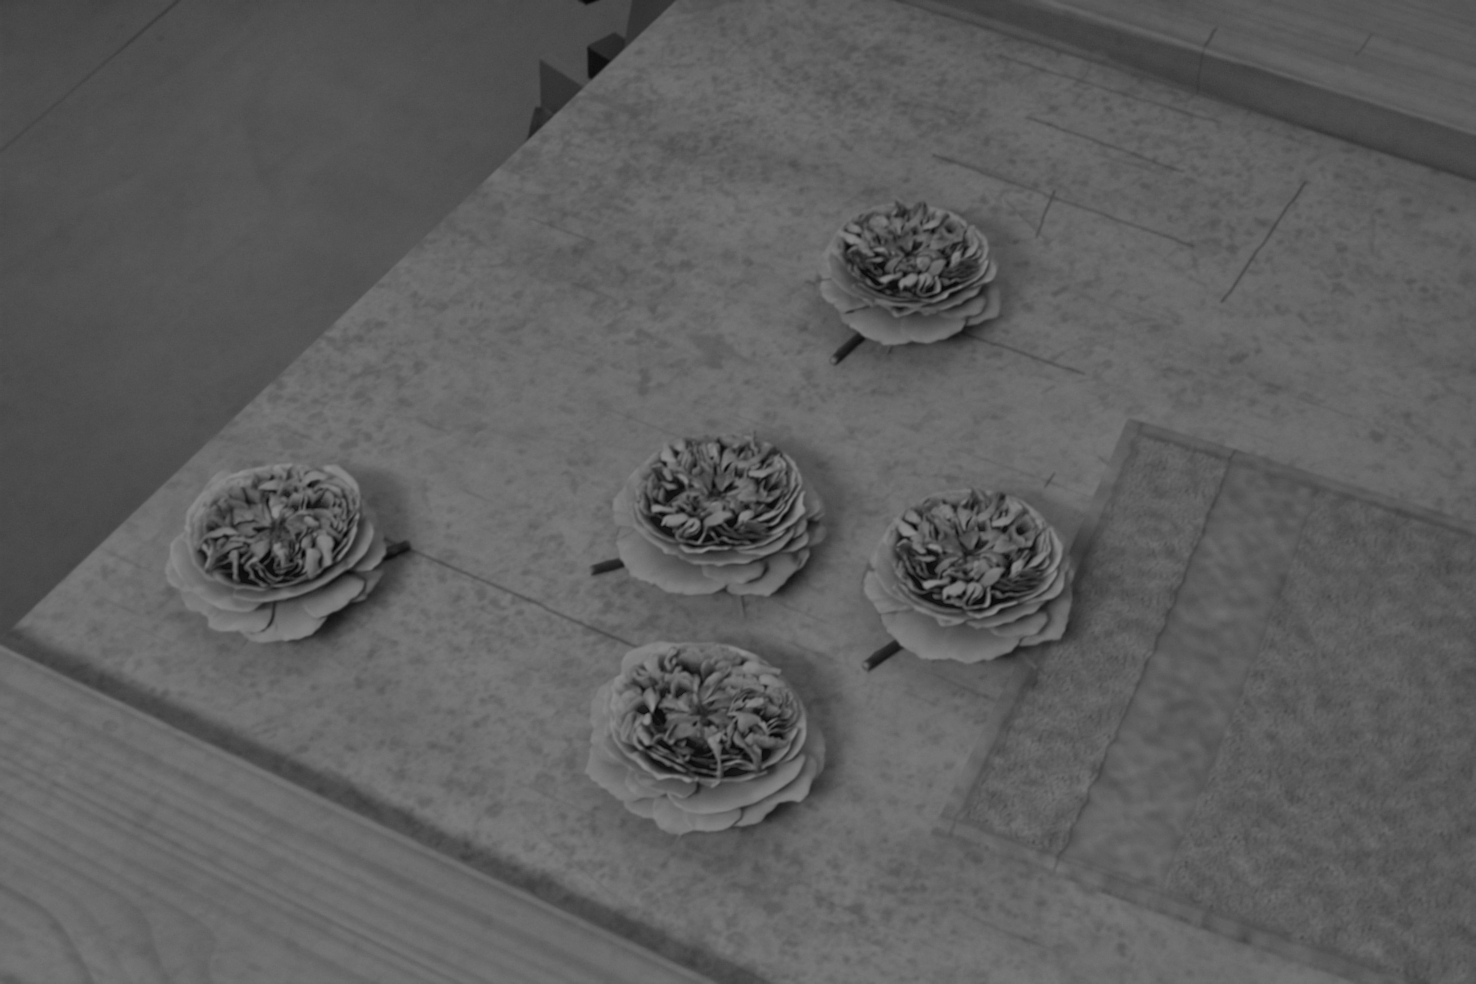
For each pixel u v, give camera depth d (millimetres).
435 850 1001
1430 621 1143
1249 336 1294
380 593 1145
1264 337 1293
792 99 1439
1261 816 1057
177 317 2267
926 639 1105
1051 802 1060
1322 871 1036
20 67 2550
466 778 1067
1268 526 1186
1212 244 1349
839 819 1055
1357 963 1003
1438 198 1385
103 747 1035
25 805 1012
